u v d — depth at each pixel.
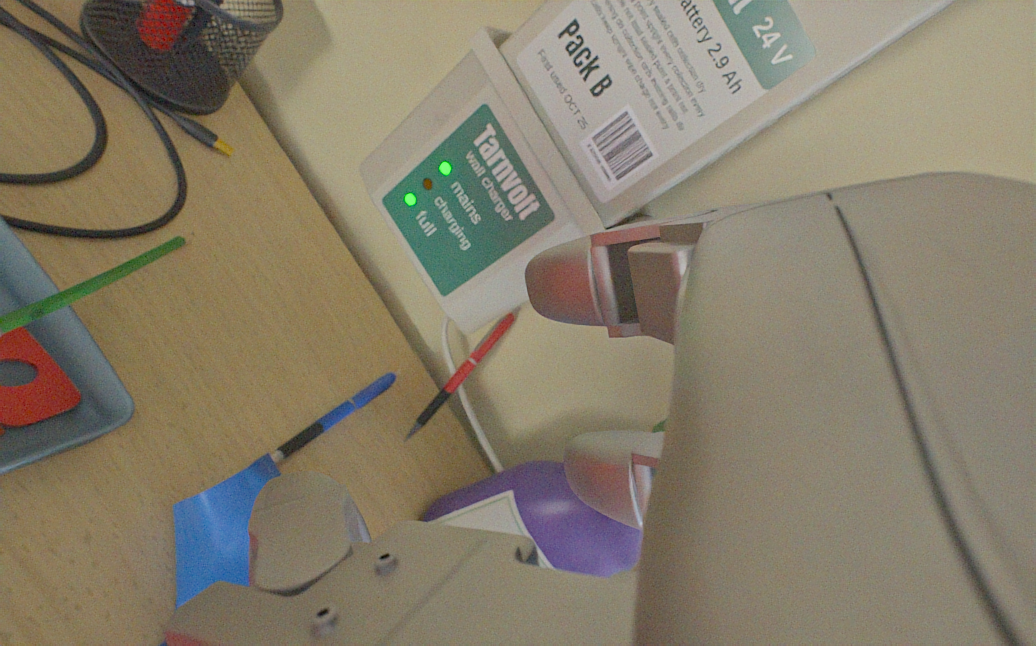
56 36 0.410
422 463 0.463
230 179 0.450
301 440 0.387
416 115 0.365
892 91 0.325
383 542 0.073
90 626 0.289
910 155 0.330
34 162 0.361
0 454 0.291
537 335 0.475
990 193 0.055
